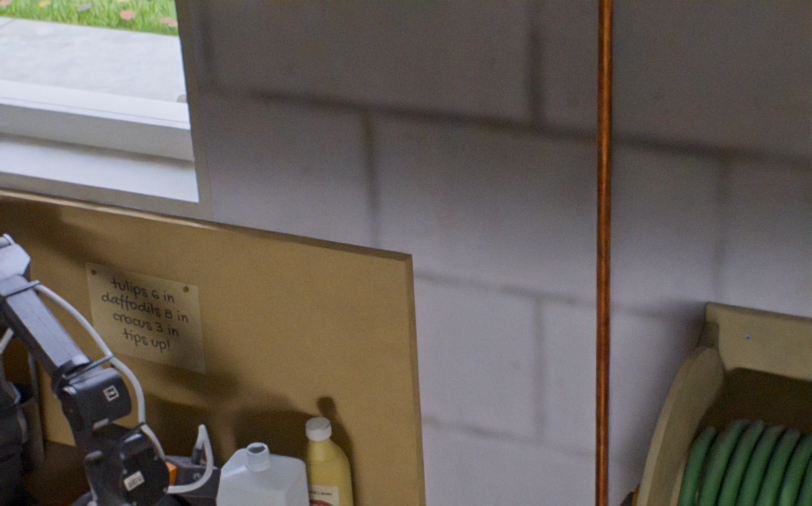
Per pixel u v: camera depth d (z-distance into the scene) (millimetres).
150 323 2011
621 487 1837
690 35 1552
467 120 1703
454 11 1650
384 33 1698
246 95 1812
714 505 1464
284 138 1817
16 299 1733
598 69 1579
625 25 1576
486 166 1719
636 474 1820
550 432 1845
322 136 1793
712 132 1588
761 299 1650
